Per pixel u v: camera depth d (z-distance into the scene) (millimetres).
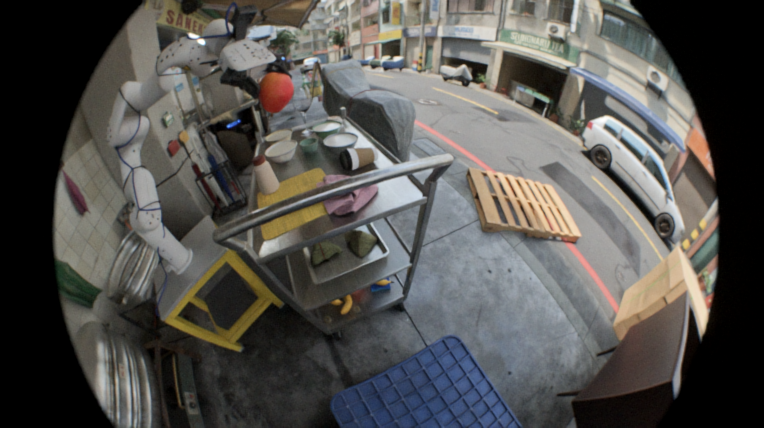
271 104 271
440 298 1134
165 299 397
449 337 577
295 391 751
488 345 926
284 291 455
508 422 355
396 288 980
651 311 427
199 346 787
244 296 781
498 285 1174
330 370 852
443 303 1112
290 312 1048
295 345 922
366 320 1047
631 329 492
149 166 766
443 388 467
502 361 852
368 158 542
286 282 1175
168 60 118
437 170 389
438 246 1383
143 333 589
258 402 665
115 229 533
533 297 1095
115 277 432
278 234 401
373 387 475
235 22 145
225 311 708
